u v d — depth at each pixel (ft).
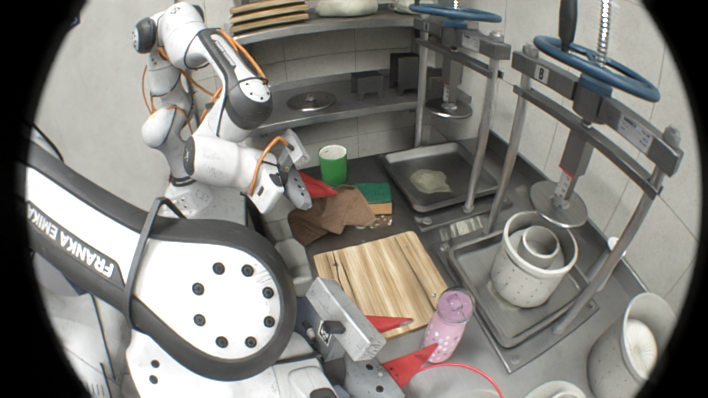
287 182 2.064
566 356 1.512
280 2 2.466
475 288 1.909
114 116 3.021
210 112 1.753
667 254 1.375
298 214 2.535
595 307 1.721
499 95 3.220
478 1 2.963
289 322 0.562
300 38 3.595
